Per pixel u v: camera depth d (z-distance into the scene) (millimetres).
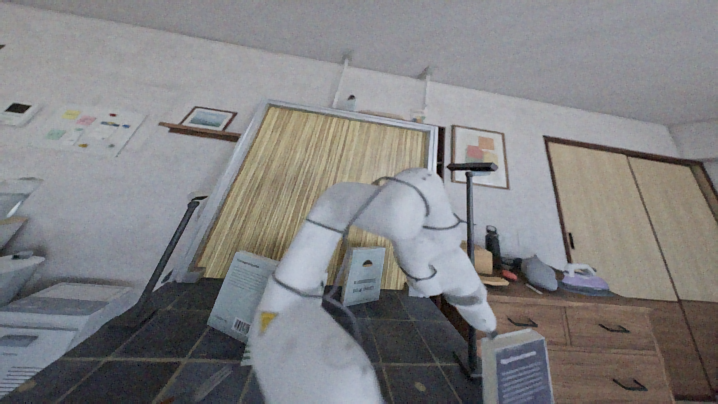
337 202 280
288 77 1487
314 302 240
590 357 747
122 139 1147
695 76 1219
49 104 1170
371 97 1529
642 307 835
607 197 1512
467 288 314
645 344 791
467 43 1198
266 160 795
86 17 1426
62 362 337
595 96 1581
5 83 1178
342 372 158
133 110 1229
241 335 425
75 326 689
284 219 728
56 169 1054
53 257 923
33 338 650
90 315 712
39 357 643
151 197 1070
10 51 1254
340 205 274
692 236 1533
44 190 1013
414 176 284
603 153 1673
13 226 907
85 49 1333
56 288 804
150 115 1232
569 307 802
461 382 396
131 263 956
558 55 1197
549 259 1260
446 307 851
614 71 1270
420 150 933
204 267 635
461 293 313
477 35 1127
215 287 586
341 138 886
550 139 1620
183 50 1441
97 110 1187
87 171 1072
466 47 1232
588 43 1080
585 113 1812
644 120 1872
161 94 1293
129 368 342
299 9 1111
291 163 807
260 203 734
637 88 1410
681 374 1131
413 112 1241
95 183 1056
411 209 225
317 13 1123
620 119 1851
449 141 1483
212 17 1267
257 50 1538
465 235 1239
